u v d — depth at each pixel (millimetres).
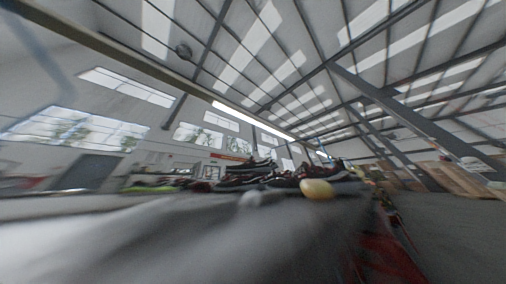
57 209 237
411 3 4294
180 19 4639
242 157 7095
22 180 577
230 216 155
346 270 548
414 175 5861
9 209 250
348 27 4990
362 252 971
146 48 5528
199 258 68
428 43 5655
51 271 61
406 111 3269
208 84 7568
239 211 182
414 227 1451
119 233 86
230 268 60
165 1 4195
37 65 3348
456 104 10158
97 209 188
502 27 5049
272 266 71
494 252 929
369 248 534
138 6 4259
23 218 148
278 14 4670
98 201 352
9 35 2850
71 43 4116
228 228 114
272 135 11798
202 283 51
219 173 5486
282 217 145
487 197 3071
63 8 3509
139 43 5310
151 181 3537
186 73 6782
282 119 11816
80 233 110
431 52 6051
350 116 12175
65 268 63
